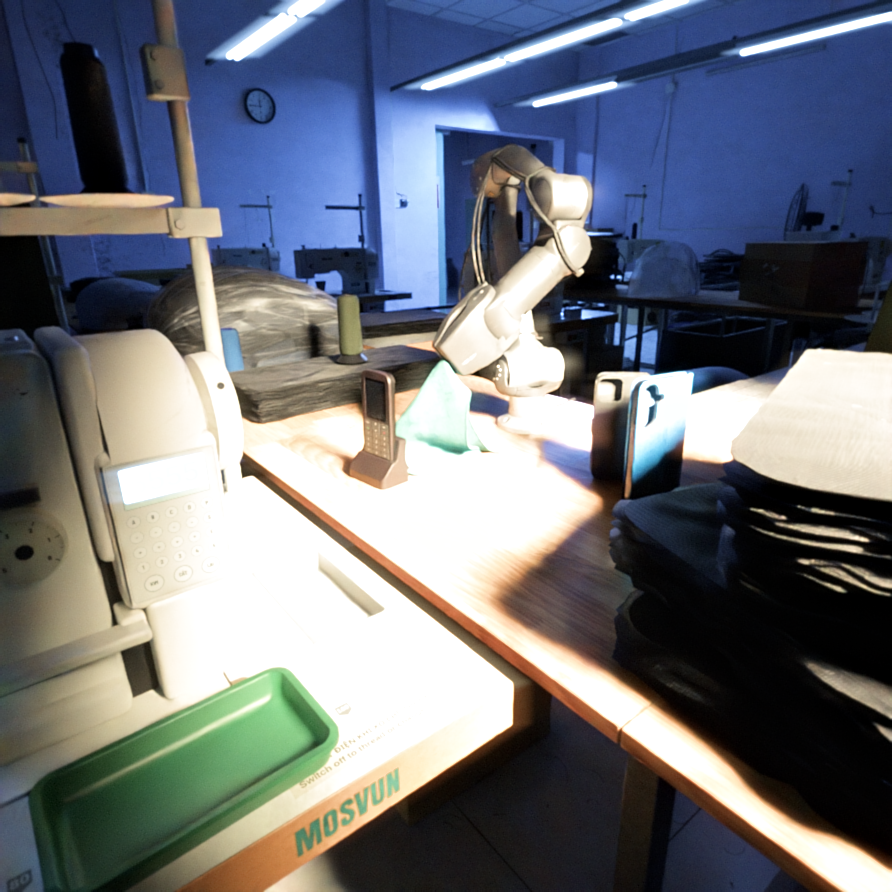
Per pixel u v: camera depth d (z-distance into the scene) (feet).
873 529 0.987
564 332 7.854
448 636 1.694
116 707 1.401
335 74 19.551
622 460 2.698
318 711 1.327
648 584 1.590
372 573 2.020
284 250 19.965
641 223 16.171
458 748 1.439
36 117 14.954
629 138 24.909
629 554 1.647
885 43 17.724
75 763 1.208
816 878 1.060
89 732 1.382
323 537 2.270
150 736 1.286
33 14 14.443
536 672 1.579
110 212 2.081
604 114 25.587
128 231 2.128
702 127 22.456
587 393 11.777
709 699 1.324
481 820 3.826
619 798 3.955
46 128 15.127
